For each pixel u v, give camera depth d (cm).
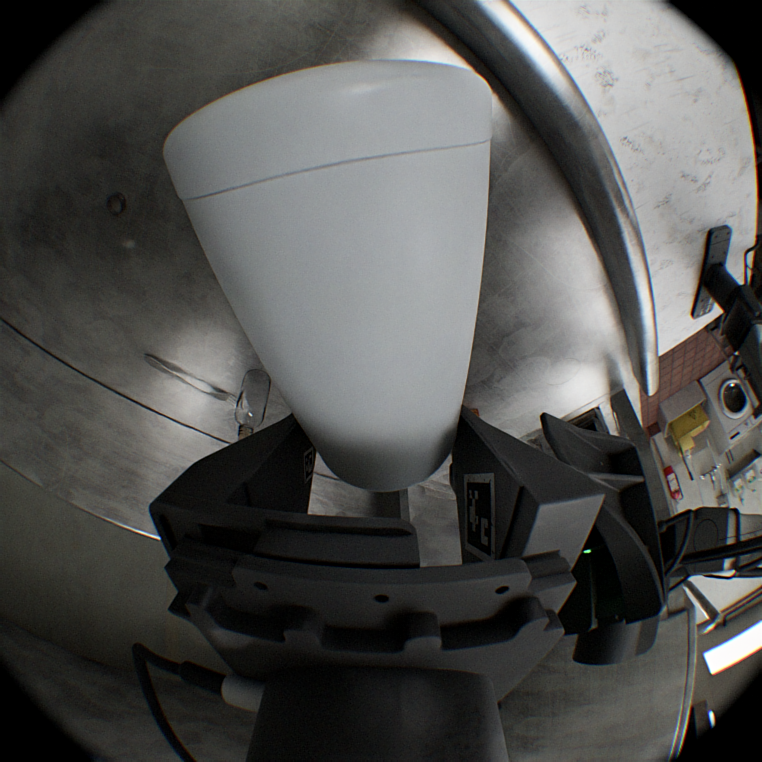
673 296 31.8
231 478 6.5
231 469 6.9
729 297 22.1
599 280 28.1
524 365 40.3
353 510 70.5
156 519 5.2
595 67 10.7
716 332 145.1
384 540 5.0
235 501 6.0
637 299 23.6
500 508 7.4
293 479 9.7
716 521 11.4
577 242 24.6
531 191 21.0
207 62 10.1
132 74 7.9
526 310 32.3
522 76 10.4
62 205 14.7
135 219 19.7
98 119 9.7
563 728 18.6
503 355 38.5
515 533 6.5
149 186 17.6
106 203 16.6
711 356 171.1
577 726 17.2
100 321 28.7
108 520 30.9
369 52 11.9
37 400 26.9
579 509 5.7
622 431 69.0
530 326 34.3
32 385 26.6
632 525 10.7
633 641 10.4
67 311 25.8
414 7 8.4
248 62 11.2
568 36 8.8
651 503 10.3
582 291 29.6
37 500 23.5
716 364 181.6
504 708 29.2
